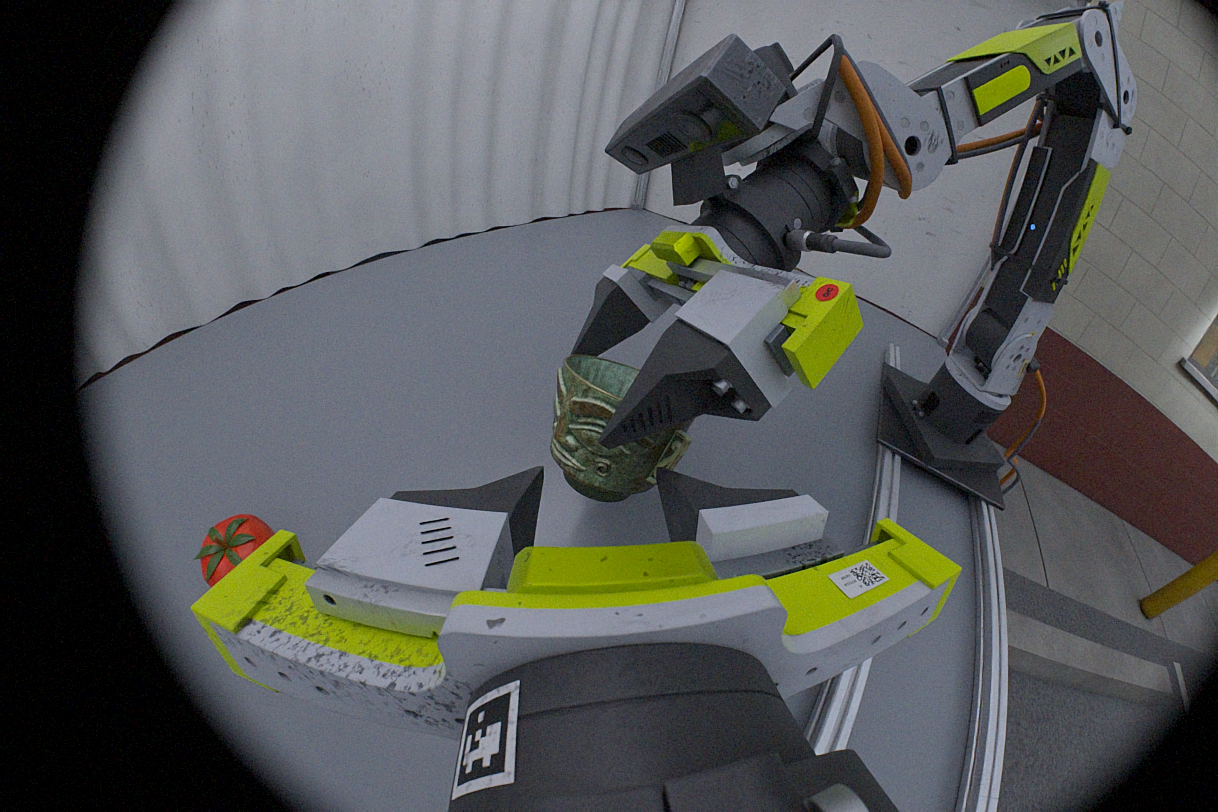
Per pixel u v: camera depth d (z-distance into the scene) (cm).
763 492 10.0
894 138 13.3
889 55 48.0
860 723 10.8
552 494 21.2
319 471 14.9
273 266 25.8
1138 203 67.5
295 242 27.5
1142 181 62.3
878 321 64.4
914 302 67.9
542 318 38.6
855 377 43.6
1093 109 11.2
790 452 29.7
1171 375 72.8
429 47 31.3
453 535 5.4
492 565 5.2
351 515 14.0
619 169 85.3
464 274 43.0
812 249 14.8
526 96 50.0
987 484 26.4
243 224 19.2
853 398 39.2
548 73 51.3
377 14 21.7
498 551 5.7
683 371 10.8
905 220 62.1
